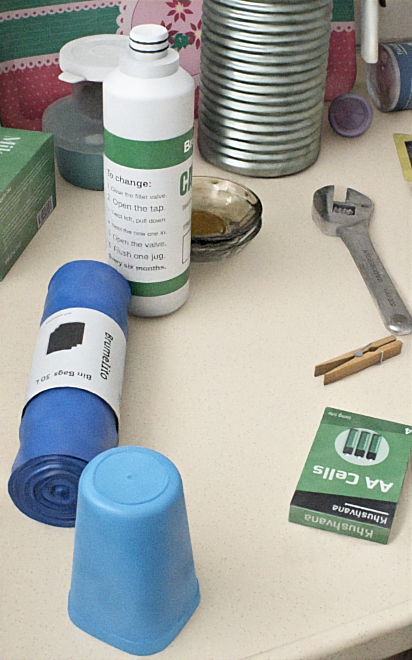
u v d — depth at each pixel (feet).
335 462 2.033
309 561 1.886
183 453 2.115
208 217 2.740
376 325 2.504
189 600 1.747
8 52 3.124
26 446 1.866
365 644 1.754
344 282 2.653
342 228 2.806
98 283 2.266
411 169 3.108
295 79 2.906
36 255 2.705
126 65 2.132
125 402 2.238
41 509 1.899
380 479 1.997
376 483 1.988
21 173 2.606
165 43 2.131
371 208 2.910
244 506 1.998
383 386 2.314
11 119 3.185
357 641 1.739
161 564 1.609
